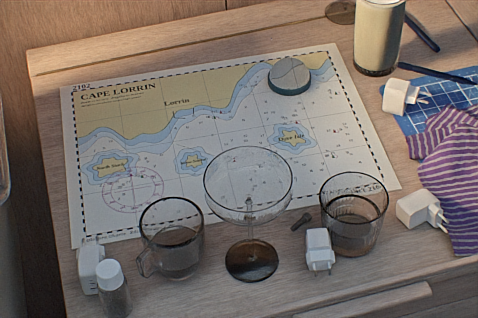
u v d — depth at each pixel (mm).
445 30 1384
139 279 1055
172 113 1265
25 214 1672
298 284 1040
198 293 1036
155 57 1365
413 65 1307
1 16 1335
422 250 1069
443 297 1111
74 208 1139
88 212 1133
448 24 1395
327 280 1042
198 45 1382
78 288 1049
